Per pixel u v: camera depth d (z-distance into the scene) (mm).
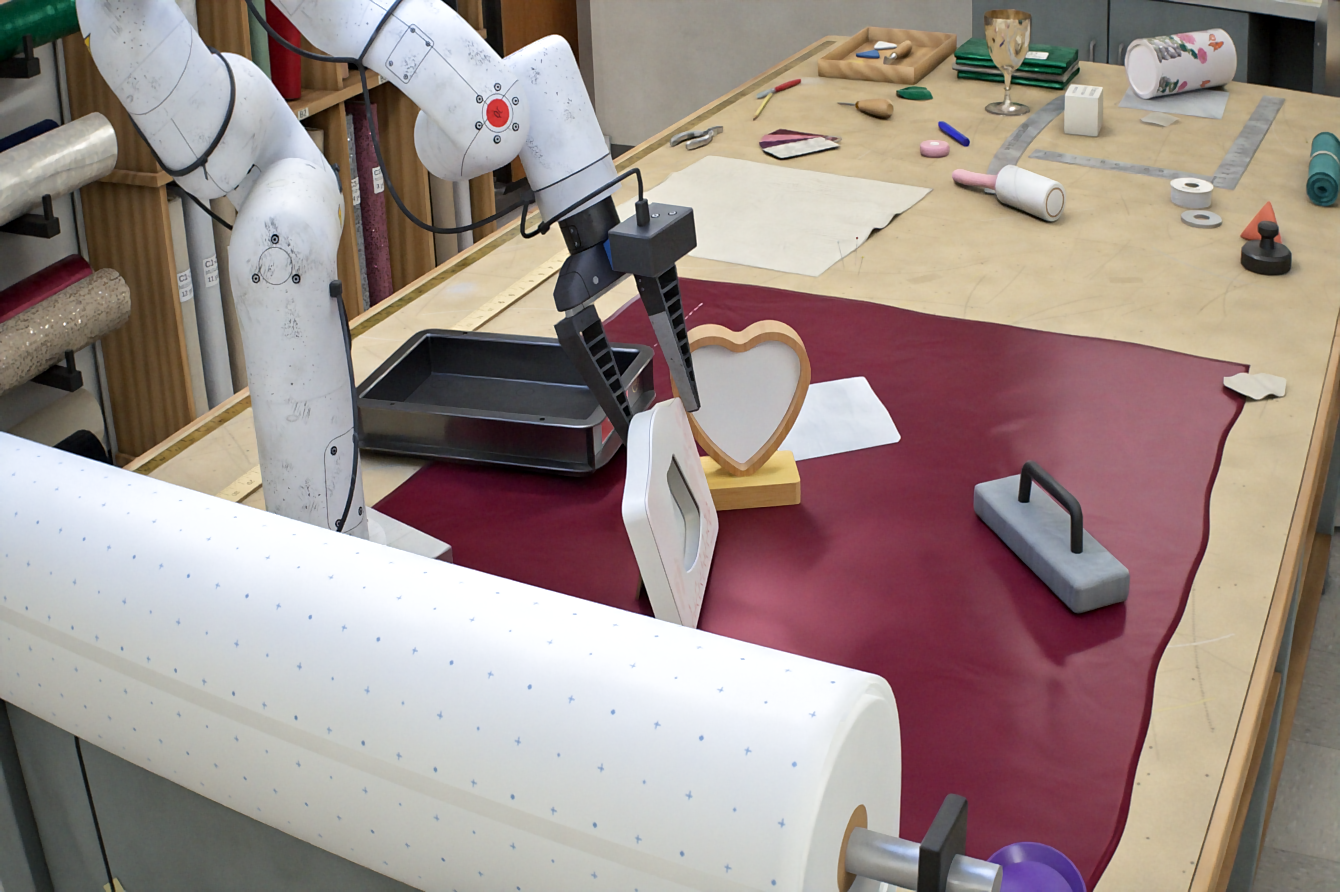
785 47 5365
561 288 1370
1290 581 1380
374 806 867
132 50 1251
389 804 859
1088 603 1347
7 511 1013
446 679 837
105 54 1257
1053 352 1845
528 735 810
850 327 1939
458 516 1572
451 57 1257
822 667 800
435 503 1597
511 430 1633
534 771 808
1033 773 1168
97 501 992
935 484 1578
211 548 935
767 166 2532
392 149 4315
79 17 1274
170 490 1003
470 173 1328
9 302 3203
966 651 1318
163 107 1272
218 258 3718
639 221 1346
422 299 2100
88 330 3185
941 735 1219
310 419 1377
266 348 1351
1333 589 3132
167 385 3594
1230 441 1623
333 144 3977
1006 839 1104
